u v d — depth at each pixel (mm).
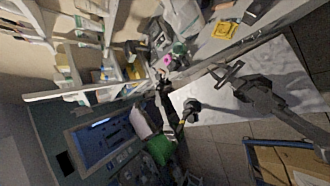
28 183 761
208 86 641
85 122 1565
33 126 1064
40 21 295
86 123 1562
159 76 522
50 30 343
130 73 1168
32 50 482
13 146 765
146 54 907
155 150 1500
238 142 1215
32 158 879
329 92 590
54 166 1090
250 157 1009
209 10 433
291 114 203
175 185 2359
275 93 394
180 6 315
